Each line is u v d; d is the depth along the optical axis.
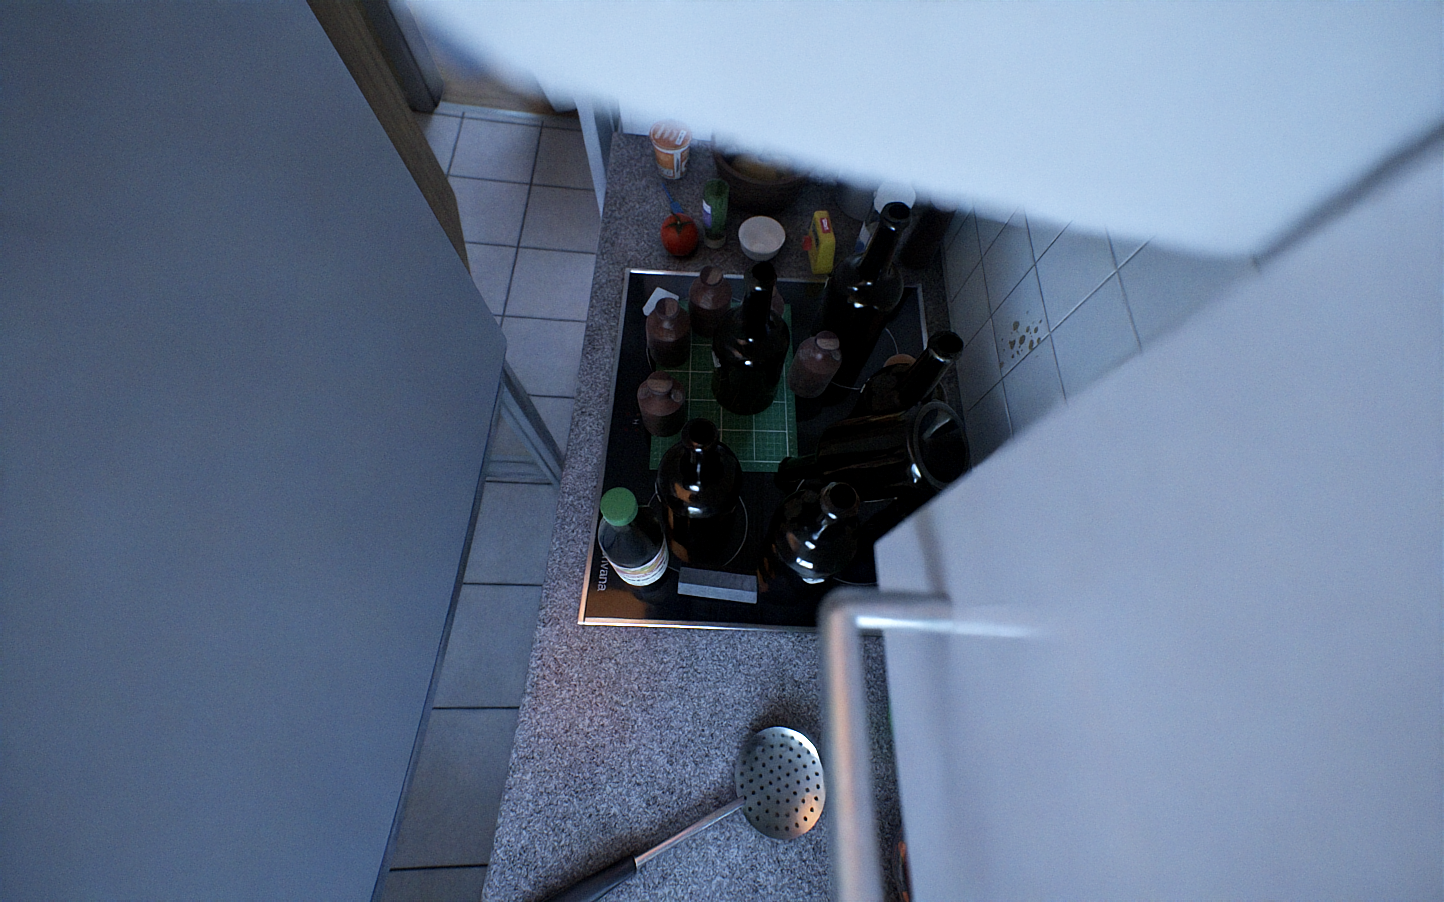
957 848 0.156
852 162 0.069
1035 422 0.684
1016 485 0.131
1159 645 0.092
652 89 0.062
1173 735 0.090
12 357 0.329
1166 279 0.516
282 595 0.504
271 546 0.489
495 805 1.358
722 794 0.643
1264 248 0.082
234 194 0.451
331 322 0.549
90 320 0.361
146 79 0.396
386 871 0.742
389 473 0.646
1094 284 0.603
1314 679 0.072
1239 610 0.080
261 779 0.504
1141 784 0.096
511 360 1.841
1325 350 0.072
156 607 0.403
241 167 0.458
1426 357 0.064
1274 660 0.076
